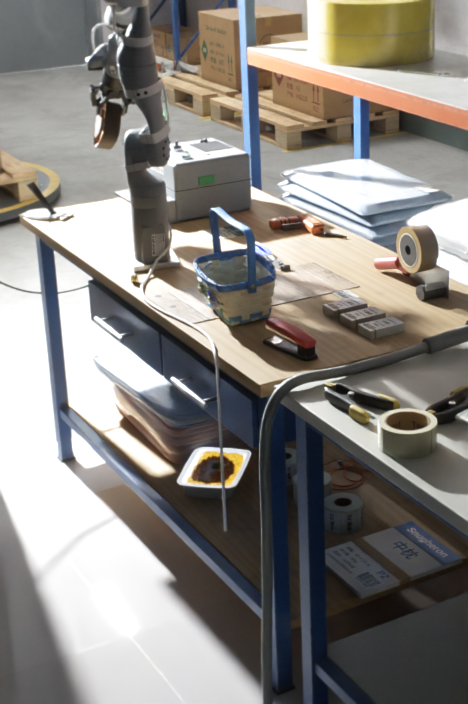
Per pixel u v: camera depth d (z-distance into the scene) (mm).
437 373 2598
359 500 3257
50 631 3174
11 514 3713
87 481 3890
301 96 7955
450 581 3351
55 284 3816
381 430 2267
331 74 3539
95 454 4055
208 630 3167
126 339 3273
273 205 3811
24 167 6532
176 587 3346
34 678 3001
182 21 10415
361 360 2725
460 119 3081
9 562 3472
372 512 3328
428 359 2665
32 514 3711
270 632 2685
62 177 7206
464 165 7305
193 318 2957
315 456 2577
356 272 3241
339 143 7843
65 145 7914
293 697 2920
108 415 3896
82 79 9918
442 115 3140
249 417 2733
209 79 8994
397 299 3055
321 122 7774
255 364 2707
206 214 3693
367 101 4208
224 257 3007
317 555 2659
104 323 3278
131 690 2954
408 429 2334
